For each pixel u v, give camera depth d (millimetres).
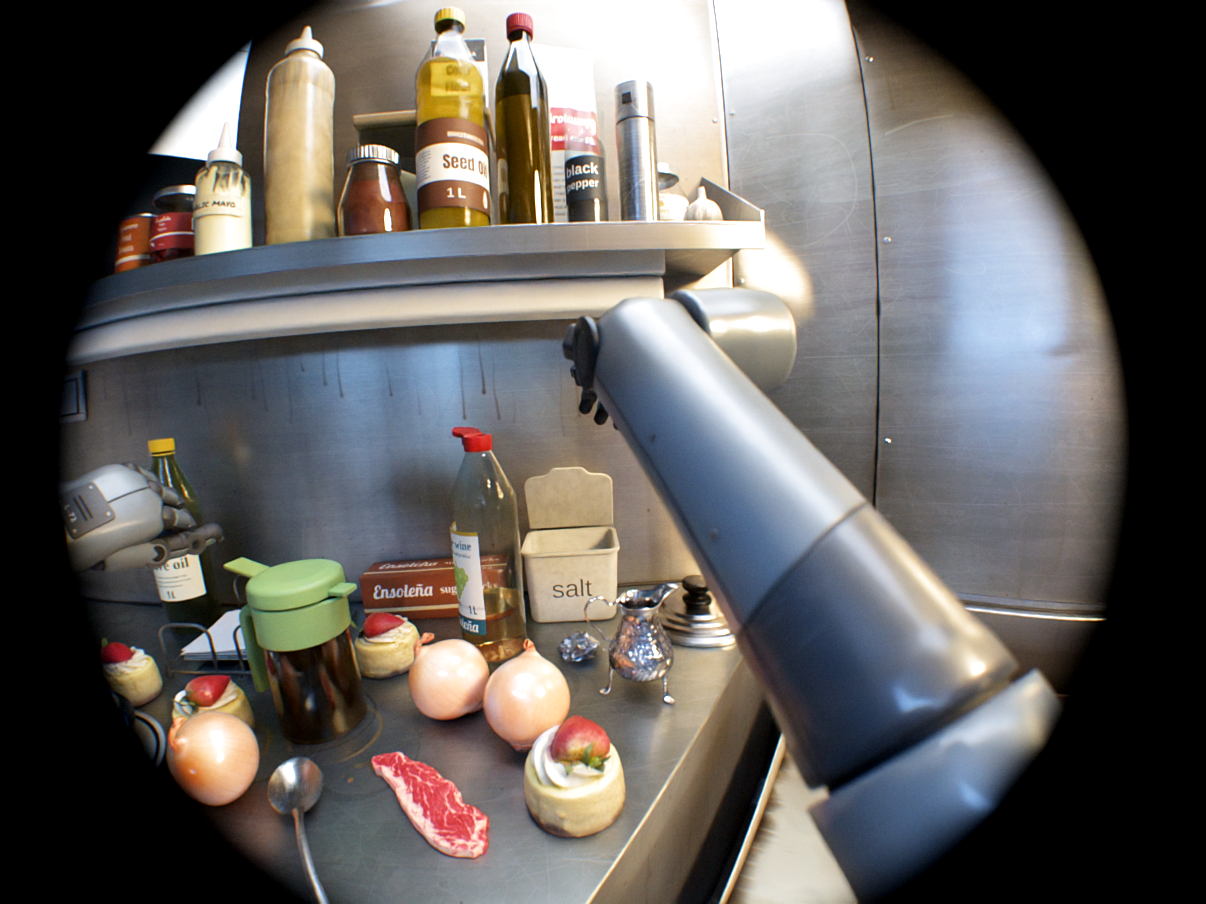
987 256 513
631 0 624
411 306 532
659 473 198
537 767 326
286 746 397
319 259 463
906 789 91
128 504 289
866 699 109
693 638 565
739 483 163
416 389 684
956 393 558
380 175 522
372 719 443
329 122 531
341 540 707
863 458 635
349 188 472
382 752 397
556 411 704
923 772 90
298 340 661
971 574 573
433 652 440
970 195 510
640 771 371
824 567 133
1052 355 489
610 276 548
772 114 624
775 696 134
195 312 511
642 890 333
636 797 344
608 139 654
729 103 652
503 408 697
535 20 619
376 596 649
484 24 615
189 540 340
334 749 398
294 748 396
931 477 587
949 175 518
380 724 436
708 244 490
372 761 375
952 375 557
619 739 411
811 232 626
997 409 534
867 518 145
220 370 657
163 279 450
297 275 509
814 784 118
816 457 168
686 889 431
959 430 561
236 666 510
